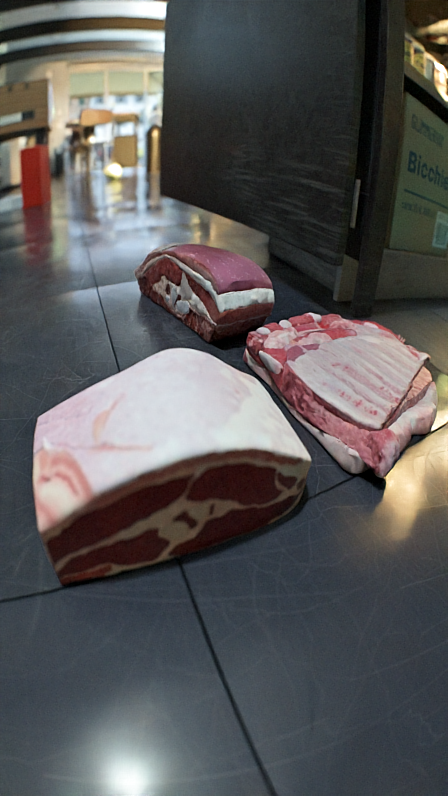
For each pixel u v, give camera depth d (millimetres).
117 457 212
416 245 734
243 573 256
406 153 583
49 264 870
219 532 268
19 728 147
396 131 489
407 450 370
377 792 125
